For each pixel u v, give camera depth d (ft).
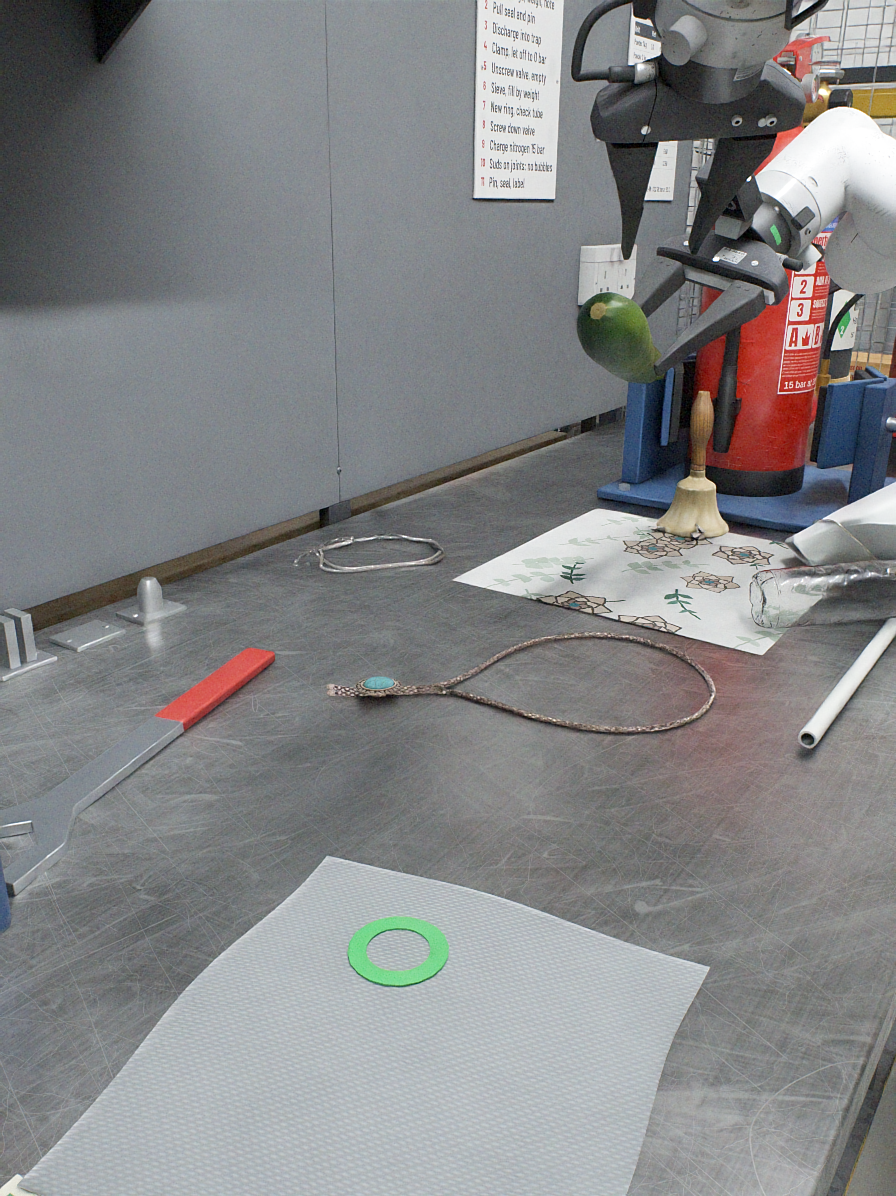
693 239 2.370
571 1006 1.614
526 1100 1.445
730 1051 1.536
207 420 3.366
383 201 3.852
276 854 1.983
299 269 3.566
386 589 3.329
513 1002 1.622
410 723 2.483
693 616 3.134
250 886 1.891
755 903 1.861
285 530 3.905
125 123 2.883
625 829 2.075
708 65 1.820
